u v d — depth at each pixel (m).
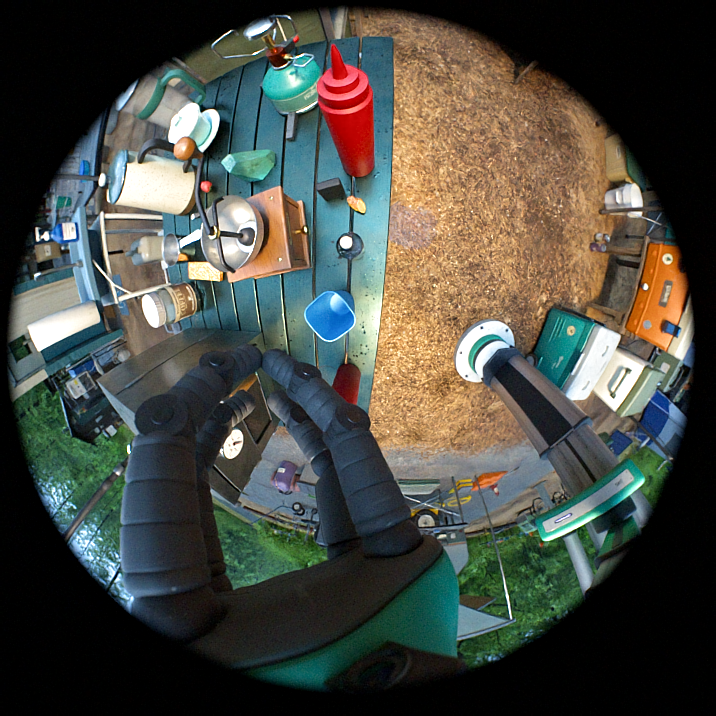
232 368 0.067
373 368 0.385
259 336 0.370
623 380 0.377
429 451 1.632
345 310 0.331
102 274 0.315
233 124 0.160
